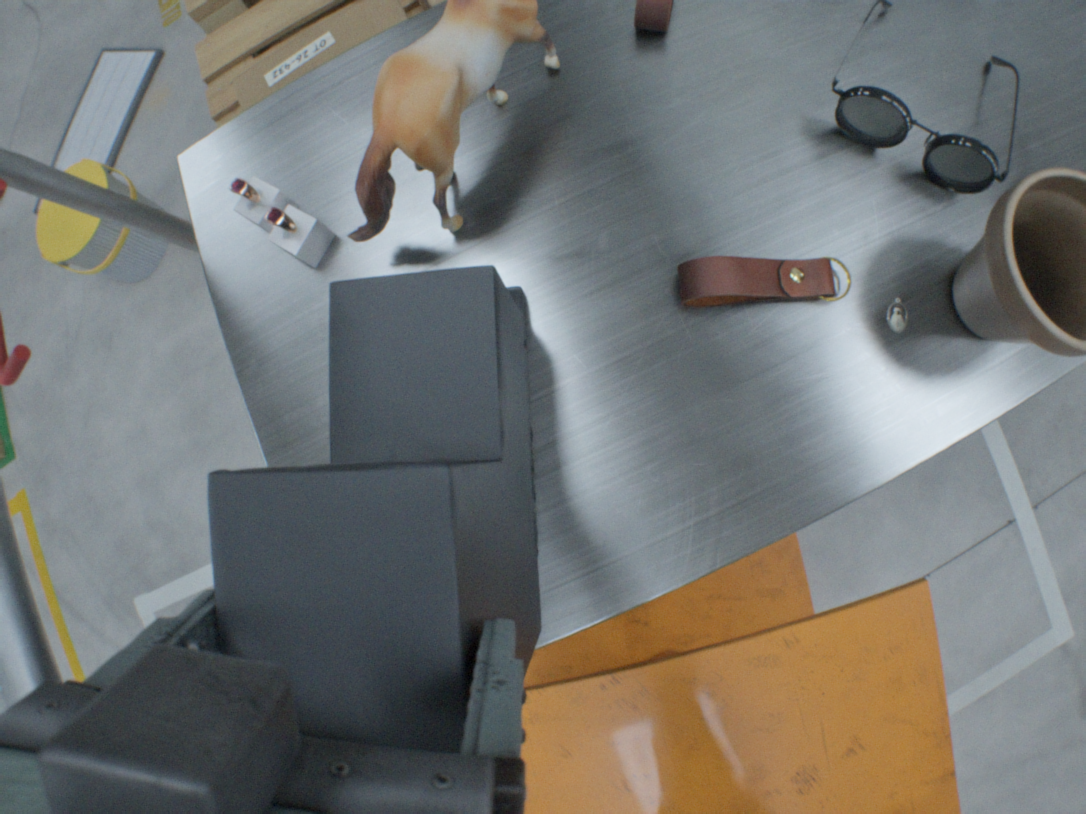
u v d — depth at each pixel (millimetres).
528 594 317
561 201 395
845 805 471
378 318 277
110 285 1347
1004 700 1024
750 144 384
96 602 1272
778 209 378
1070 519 1044
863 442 359
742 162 384
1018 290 262
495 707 140
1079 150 356
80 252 1096
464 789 97
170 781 65
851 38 383
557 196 395
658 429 374
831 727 482
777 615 1091
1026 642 1031
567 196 394
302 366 404
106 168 1139
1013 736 1012
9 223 1428
